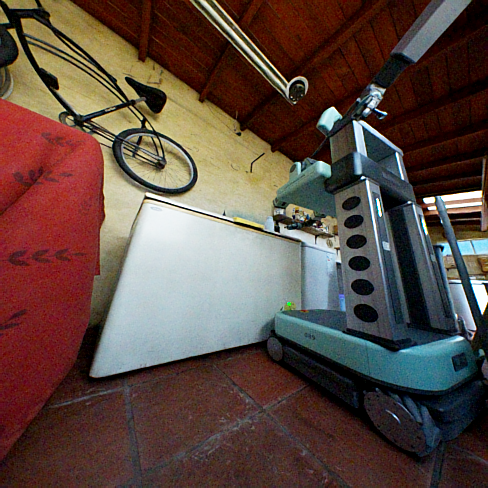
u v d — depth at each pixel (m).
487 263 4.100
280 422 0.418
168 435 0.368
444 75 1.456
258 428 0.397
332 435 0.390
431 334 0.554
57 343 0.308
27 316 0.276
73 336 0.339
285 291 1.080
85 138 0.456
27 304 0.278
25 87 1.093
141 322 0.595
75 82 1.264
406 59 0.520
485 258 4.141
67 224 0.342
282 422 0.418
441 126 1.921
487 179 2.361
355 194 0.594
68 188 0.361
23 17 0.946
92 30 1.411
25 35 0.933
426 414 0.365
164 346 0.622
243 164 2.204
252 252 0.977
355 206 0.584
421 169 2.552
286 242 1.189
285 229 2.469
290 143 2.571
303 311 0.874
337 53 1.423
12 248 0.281
